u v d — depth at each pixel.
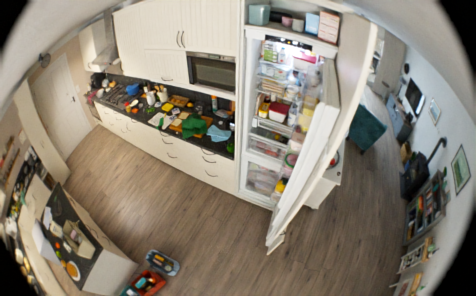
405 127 2.987
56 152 2.126
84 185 2.500
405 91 3.394
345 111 0.491
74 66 2.357
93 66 2.435
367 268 1.560
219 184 2.410
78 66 2.470
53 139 2.340
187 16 1.258
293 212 0.943
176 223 2.268
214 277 1.785
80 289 0.630
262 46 1.245
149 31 1.503
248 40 1.093
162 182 2.690
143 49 1.709
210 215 2.373
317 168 0.713
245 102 1.463
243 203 2.499
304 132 0.881
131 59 1.898
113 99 2.562
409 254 1.194
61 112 2.437
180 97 2.470
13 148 0.928
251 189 2.353
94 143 3.200
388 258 1.524
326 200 2.474
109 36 1.927
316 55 1.320
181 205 2.455
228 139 1.979
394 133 3.475
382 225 2.008
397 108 3.429
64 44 1.765
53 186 2.145
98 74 2.894
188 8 1.195
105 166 2.826
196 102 2.445
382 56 3.844
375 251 1.724
